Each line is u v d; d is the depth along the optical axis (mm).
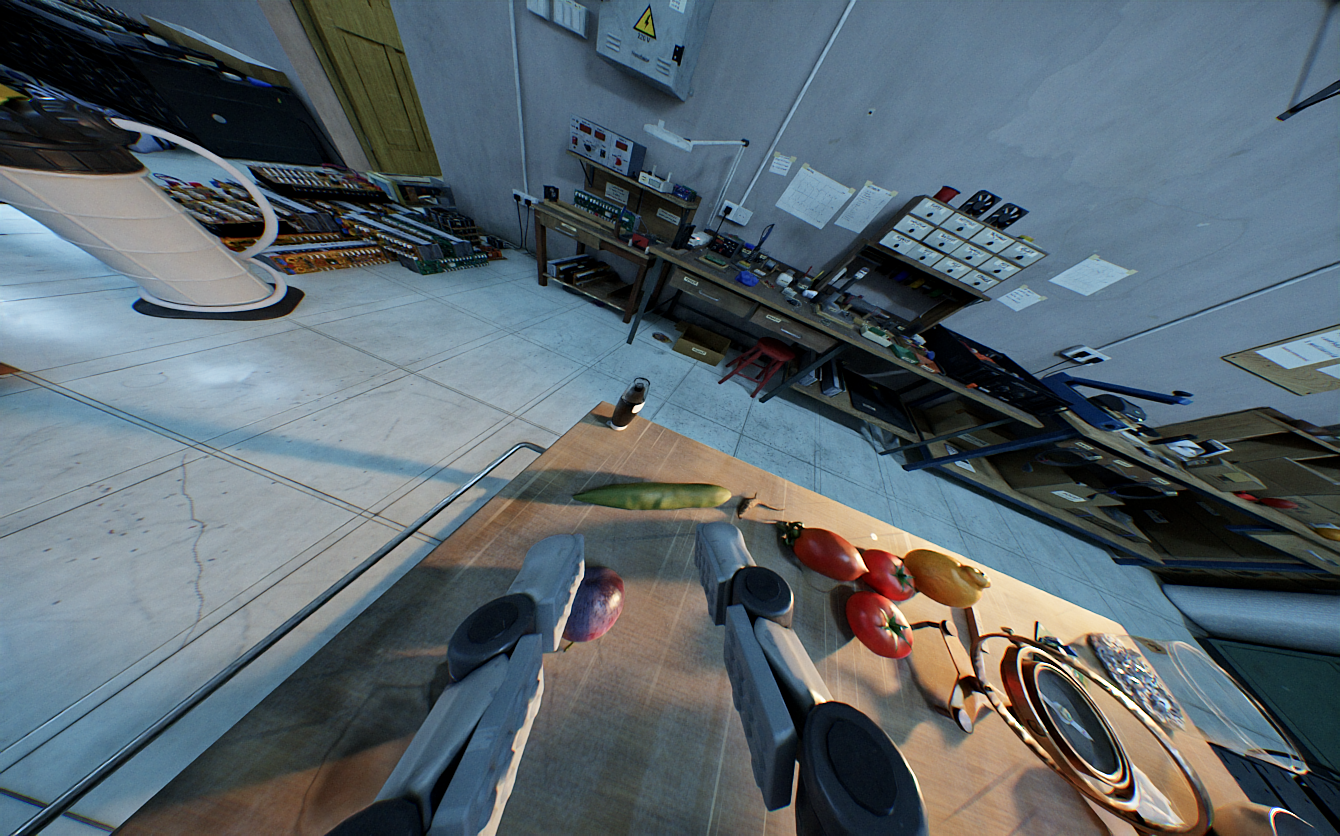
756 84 1127
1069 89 917
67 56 1399
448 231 1584
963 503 1709
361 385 981
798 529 313
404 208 1599
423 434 933
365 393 965
